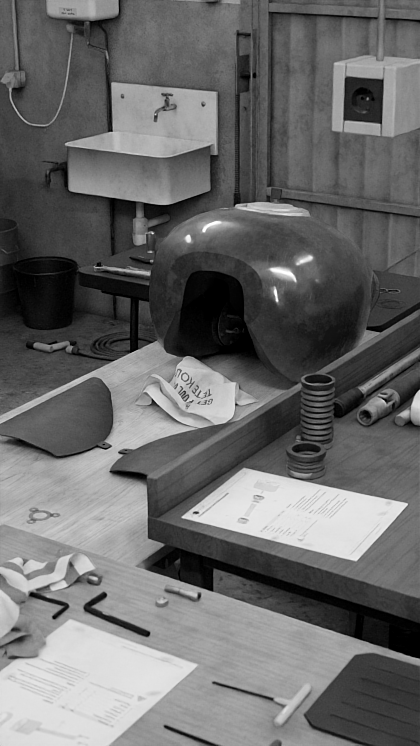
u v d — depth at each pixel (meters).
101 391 2.778
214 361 3.052
